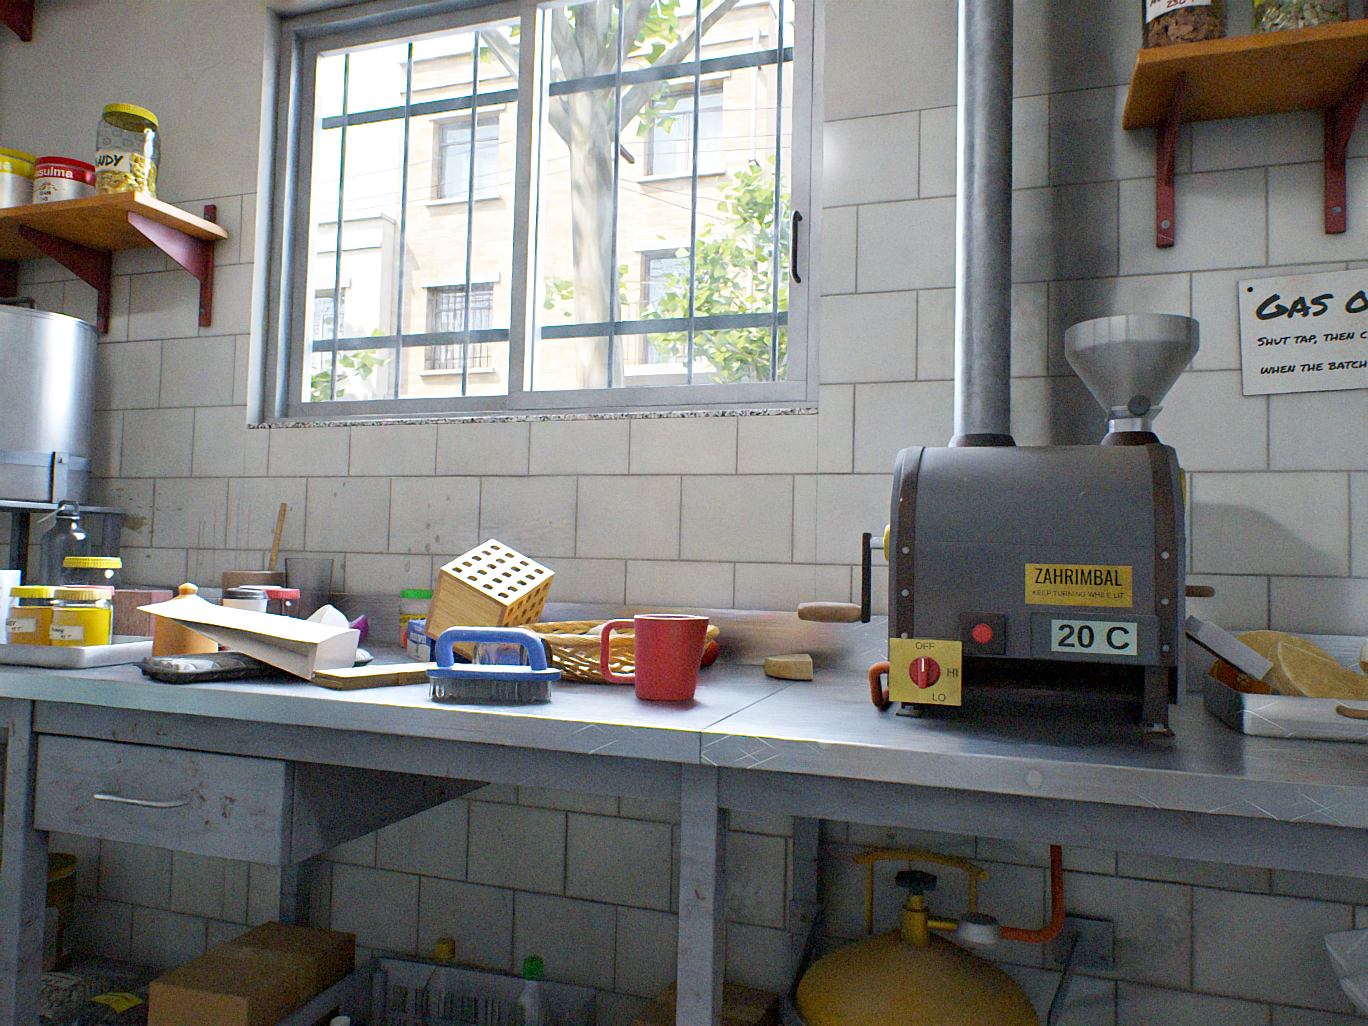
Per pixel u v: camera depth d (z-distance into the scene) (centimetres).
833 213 162.8
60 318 186.8
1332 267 138.7
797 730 99.6
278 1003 147.0
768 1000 150.8
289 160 207.8
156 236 193.1
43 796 132.4
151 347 210.4
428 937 180.2
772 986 159.0
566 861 172.2
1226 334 142.6
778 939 159.1
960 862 123.9
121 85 217.5
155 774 126.3
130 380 211.8
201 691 119.5
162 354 209.2
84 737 131.3
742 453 165.7
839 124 163.4
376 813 136.7
